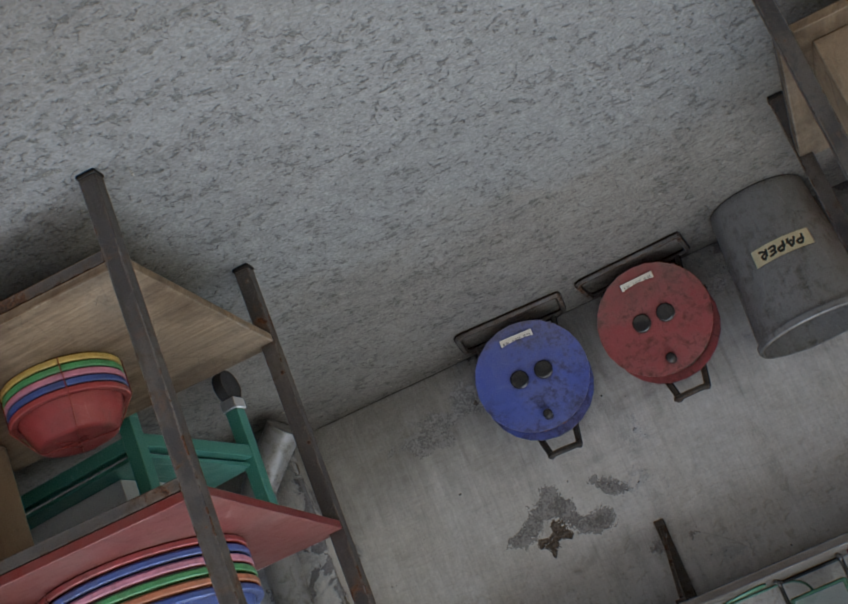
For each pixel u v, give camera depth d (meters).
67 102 2.001
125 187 2.275
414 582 3.641
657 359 3.405
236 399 3.132
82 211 2.294
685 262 3.624
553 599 3.533
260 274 2.771
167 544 2.181
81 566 2.132
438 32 2.198
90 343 2.353
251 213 2.521
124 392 2.420
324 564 3.503
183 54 2.000
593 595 3.508
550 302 3.571
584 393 3.449
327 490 2.552
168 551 2.191
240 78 2.110
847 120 2.384
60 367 2.344
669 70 2.619
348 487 3.746
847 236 2.791
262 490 3.065
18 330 2.210
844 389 3.446
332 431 3.793
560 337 3.494
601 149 2.830
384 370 3.574
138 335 2.098
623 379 3.603
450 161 2.627
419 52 2.232
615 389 3.604
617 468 3.559
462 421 3.698
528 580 3.560
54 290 2.157
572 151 2.787
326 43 2.110
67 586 2.170
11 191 2.160
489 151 2.649
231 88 2.126
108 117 2.074
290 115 2.261
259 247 2.659
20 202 2.199
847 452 3.413
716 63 2.666
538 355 3.488
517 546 3.587
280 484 3.581
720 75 2.721
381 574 3.670
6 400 2.374
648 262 3.569
